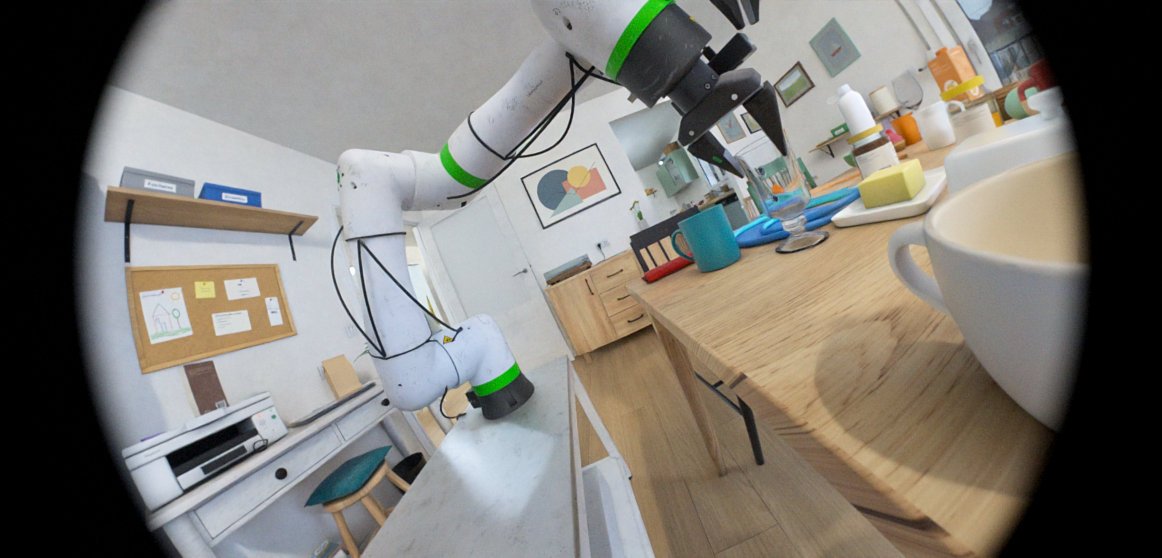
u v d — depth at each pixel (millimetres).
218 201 462
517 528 189
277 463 311
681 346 551
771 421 91
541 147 2291
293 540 343
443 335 460
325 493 427
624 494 541
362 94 1032
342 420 556
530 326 2205
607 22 158
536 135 296
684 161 4163
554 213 2279
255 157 741
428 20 861
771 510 385
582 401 707
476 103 1643
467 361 454
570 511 196
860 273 124
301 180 1042
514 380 529
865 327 85
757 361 117
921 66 607
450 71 1248
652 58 170
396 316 336
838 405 63
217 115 493
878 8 638
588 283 1875
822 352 92
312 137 1038
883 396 52
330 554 378
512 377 528
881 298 91
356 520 600
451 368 423
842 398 64
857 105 461
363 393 704
